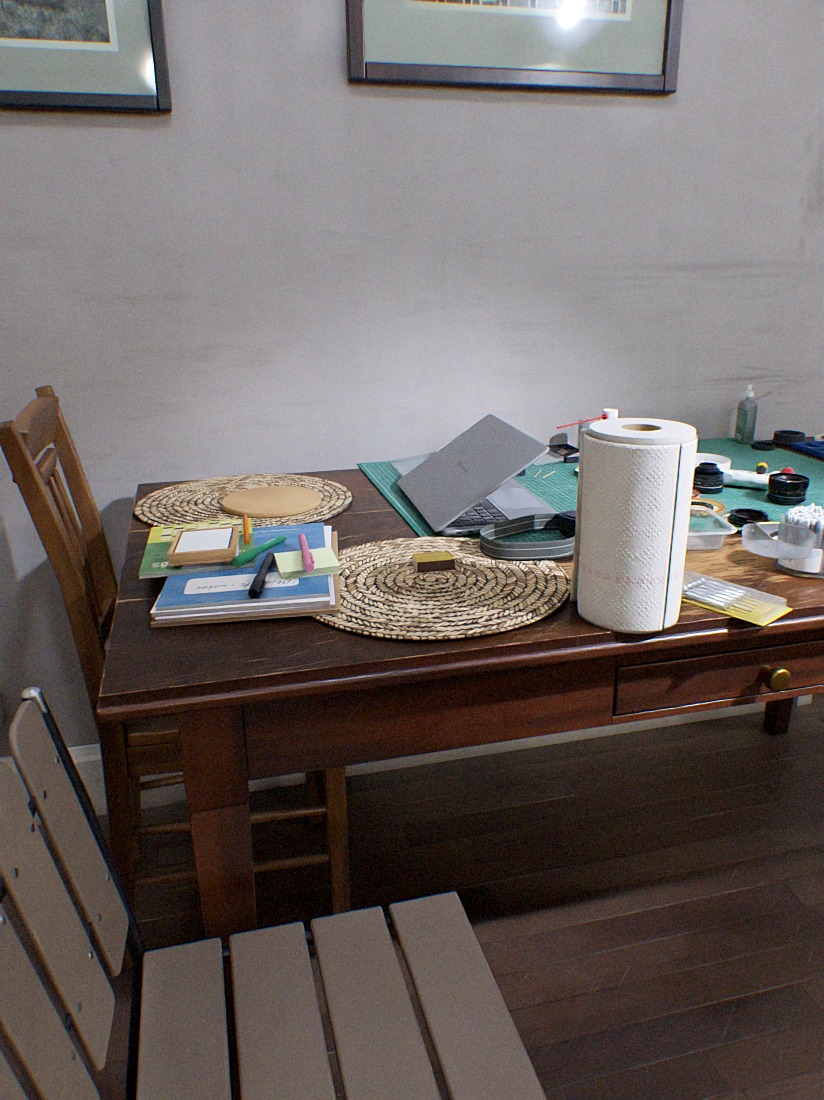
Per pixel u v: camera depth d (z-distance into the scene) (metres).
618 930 1.538
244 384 1.673
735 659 1.067
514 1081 0.762
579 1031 1.339
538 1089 0.755
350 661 0.905
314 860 1.467
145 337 1.599
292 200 1.589
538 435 1.868
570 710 1.030
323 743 0.957
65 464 1.459
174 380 1.637
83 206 1.505
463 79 1.575
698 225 1.808
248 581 1.063
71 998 0.693
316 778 1.655
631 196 1.751
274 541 1.174
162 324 1.600
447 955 0.900
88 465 1.646
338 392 1.725
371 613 1.011
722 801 1.898
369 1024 0.820
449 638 0.945
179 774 1.889
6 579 1.675
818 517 1.113
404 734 0.980
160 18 1.425
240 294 1.618
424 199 1.649
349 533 1.325
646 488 0.907
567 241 1.747
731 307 1.888
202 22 1.463
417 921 0.947
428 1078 0.766
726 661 1.065
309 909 1.595
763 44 1.721
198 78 1.487
